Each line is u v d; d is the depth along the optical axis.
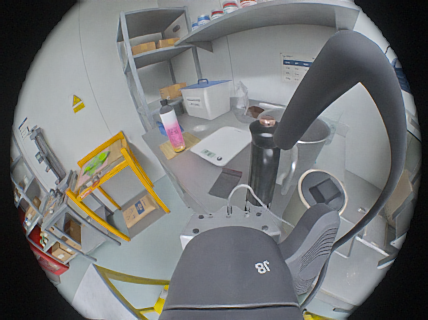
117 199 1.344
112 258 0.809
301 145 0.202
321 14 0.135
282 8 0.188
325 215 0.051
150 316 0.389
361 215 0.251
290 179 0.198
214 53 0.743
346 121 0.382
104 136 1.027
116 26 0.569
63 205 0.454
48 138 0.503
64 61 0.361
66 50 0.311
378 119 0.225
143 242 1.003
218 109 0.712
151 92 1.223
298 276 0.051
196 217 0.124
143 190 1.588
